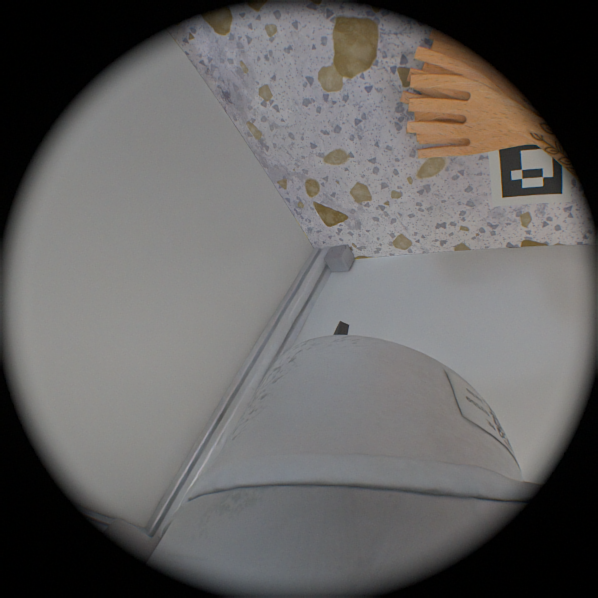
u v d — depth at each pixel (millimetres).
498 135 220
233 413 352
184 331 340
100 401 266
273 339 409
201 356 358
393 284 409
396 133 296
